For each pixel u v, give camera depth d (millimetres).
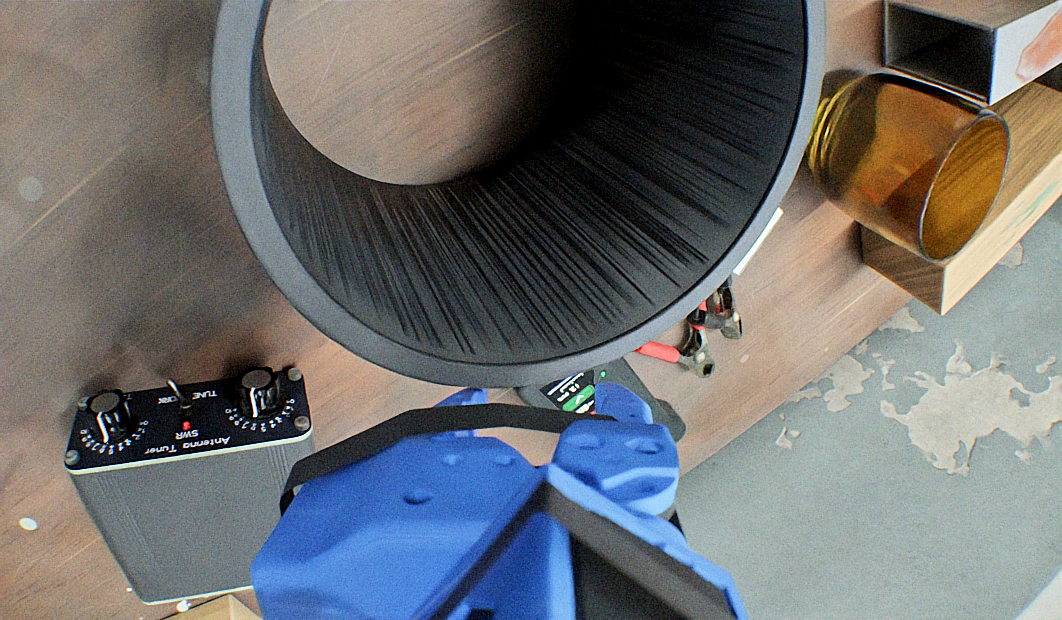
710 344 349
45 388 196
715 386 375
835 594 323
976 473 331
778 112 134
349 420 269
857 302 400
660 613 52
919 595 300
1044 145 307
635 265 159
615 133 192
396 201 200
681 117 166
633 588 53
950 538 313
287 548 81
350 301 112
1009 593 275
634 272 158
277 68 179
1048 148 304
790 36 122
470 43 201
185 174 183
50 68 145
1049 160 299
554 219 188
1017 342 374
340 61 186
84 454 182
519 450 329
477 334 140
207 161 184
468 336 137
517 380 137
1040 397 340
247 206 91
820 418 408
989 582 285
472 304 152
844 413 402
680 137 166
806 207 321
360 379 259
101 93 157
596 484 86
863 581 321
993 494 317
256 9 76
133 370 210
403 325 125
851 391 411
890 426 380
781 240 327
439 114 211
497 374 134
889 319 437
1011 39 218
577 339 144
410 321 129
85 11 142
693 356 325
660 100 174
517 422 104
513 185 212
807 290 364
